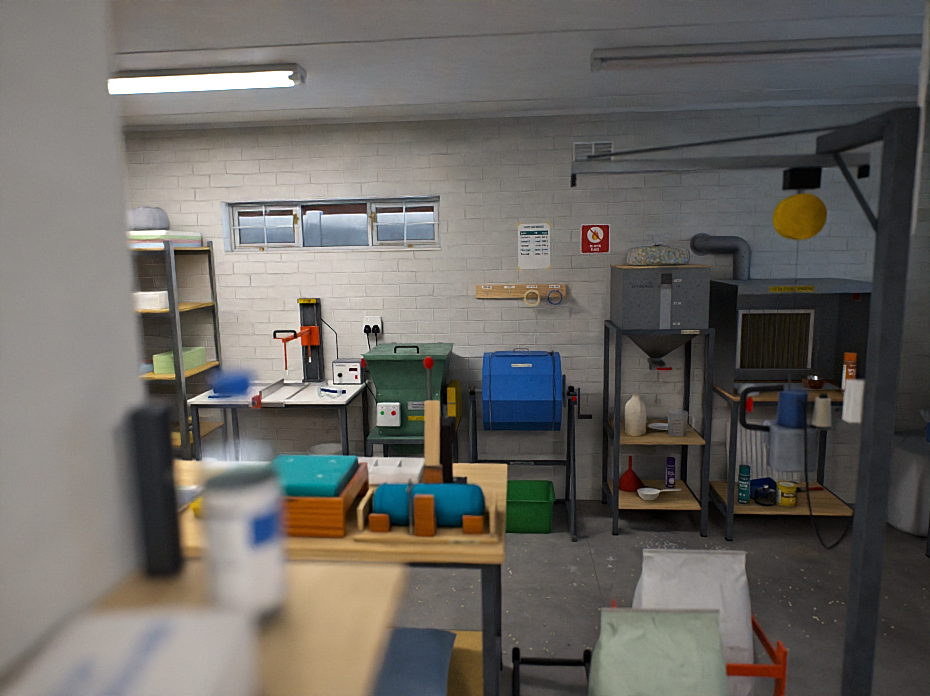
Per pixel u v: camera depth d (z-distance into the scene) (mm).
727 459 4286
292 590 599
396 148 4231
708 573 2327
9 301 510
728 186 4089
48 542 550
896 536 3836
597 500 4468
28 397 529
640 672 1942
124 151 4391
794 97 3888
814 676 2621
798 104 3965
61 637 421
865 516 1833
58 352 564
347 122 4220
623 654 1971
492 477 2483
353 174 4281
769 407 4281
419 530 1937
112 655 401
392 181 4266
